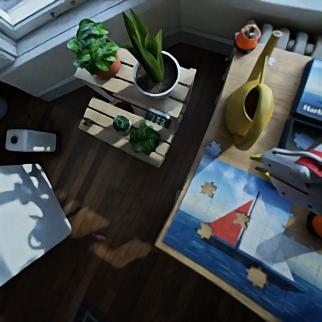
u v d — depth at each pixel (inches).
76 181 58.71
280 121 21.91
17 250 37.27
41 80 56.21
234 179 22.24
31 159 65.73
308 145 20.26
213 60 53.11
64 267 53.29
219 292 40.09
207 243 21.53
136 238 49.05
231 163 22.86
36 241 42.46
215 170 23.27
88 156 59.34
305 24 31.01
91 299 48.67
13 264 34.64
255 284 19.22
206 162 23.88
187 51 56.32
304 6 26.48
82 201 56.59
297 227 19.13
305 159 11.78
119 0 38.29
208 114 50.49
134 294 45.63
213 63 52.93
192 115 51.92
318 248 18.29
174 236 22.98
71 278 51.83
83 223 54.83
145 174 52.55
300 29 32.43
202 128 50.23
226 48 49.42
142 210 50.43
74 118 63.87
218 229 21.51
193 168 24.35
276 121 22.07
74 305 49.62
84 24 28.39
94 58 27.13
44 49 41.77
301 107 20.38
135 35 20.46
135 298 45.32
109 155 57.26
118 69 33.92
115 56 29.67
